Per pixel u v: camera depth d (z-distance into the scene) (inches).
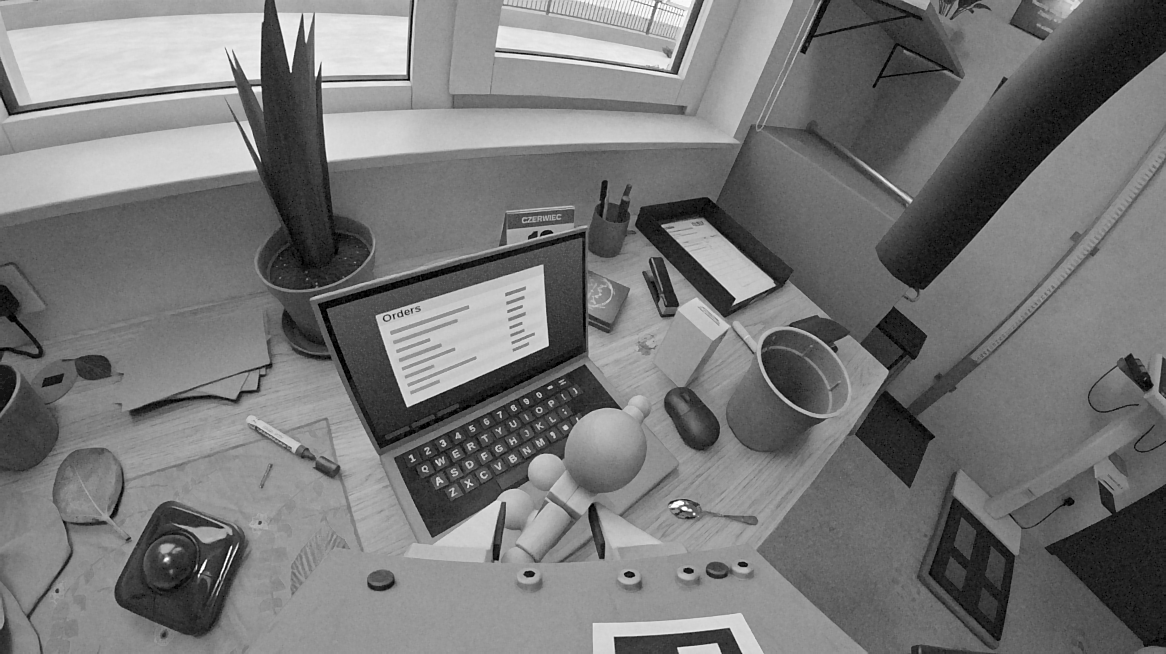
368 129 19.47
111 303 10.54
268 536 9.61
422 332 14.40
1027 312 50.55
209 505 9.01
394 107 22.88
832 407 20.90
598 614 2.48
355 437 14.54
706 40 37.23
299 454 12.33
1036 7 41.41
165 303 13.10
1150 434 37.36
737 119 41.16
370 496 12.95
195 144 12.70
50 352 7.65
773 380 25.39
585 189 32.61
